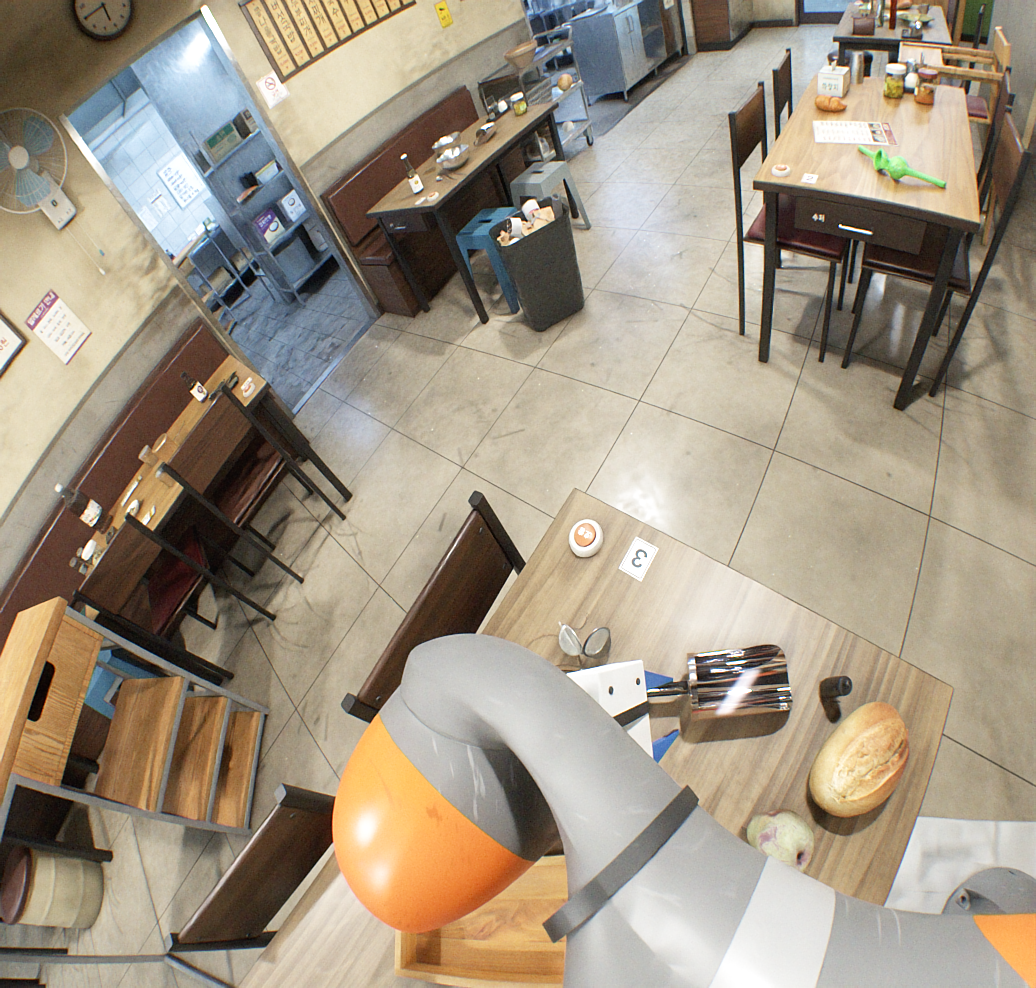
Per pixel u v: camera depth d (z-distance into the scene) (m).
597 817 0.166
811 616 0.560
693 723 0.557
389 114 2.626
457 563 0.715
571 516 0.807
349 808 0.223
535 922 0.484
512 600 0.764
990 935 0.084
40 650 0.898
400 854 0.198
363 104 2.471
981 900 0.351
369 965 0.517
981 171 1.159
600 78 3.942
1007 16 1.276
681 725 0.562
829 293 1.361
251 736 1.601
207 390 1.950
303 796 0.596
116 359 1.914
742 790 0.488
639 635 0.652
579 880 0.155
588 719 0.210
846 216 1.042
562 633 0.654
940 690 0.432
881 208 0.945
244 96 1.986
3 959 0.700
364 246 2.817
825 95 1.250
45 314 1.567
